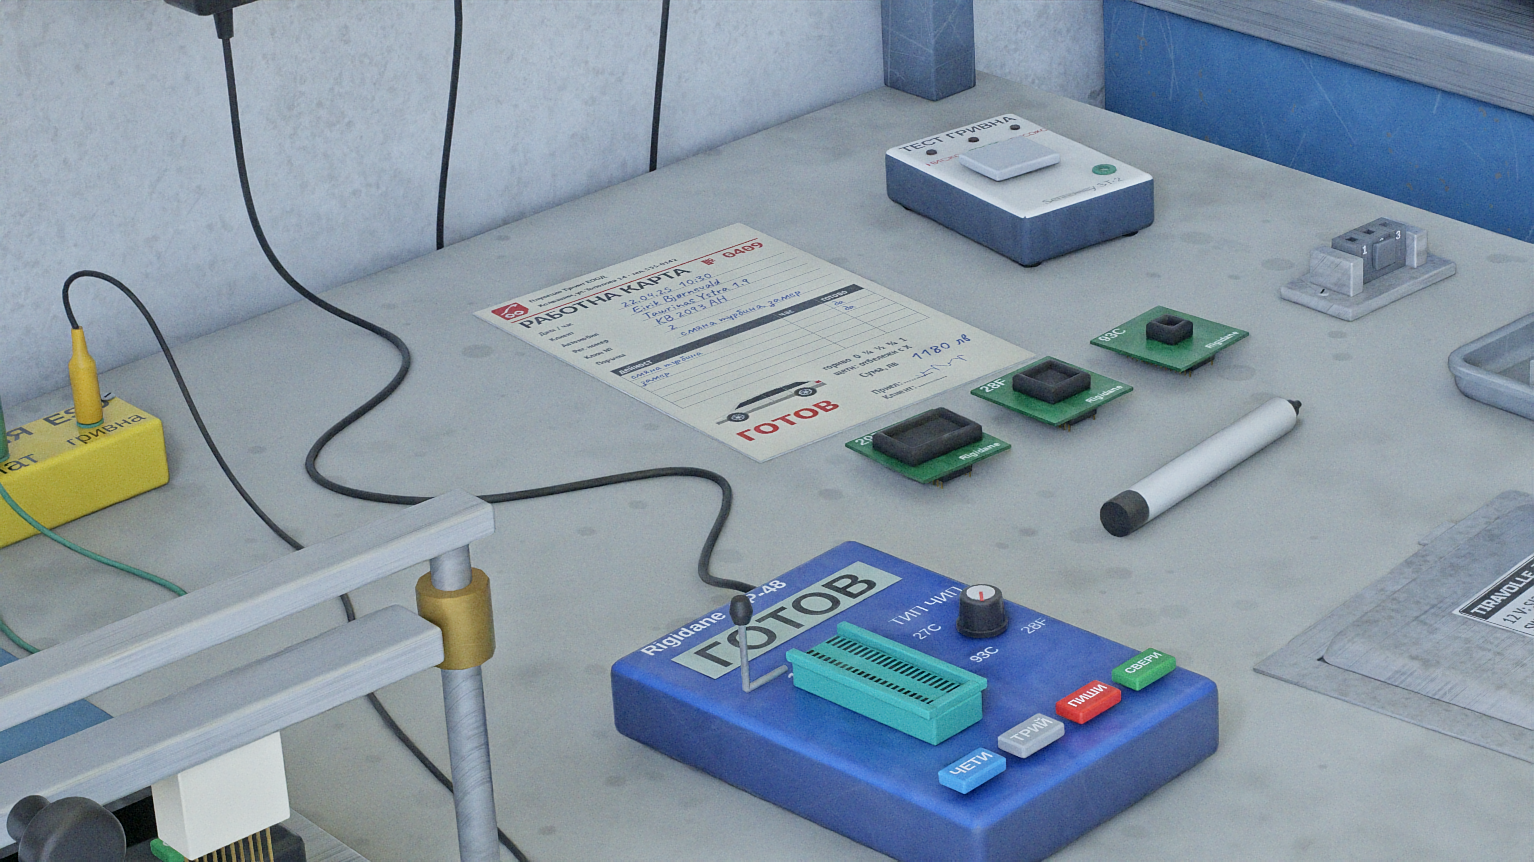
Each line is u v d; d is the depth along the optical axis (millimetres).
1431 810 1291
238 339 1706
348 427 1616
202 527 1538
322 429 1615
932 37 1910
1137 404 1592
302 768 1359
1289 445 1549
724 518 1513
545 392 1636
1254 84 1978
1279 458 1539
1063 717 1293
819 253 1757
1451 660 1361
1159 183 1811
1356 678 1371
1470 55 1848
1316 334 1645
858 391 1617
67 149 1663
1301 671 1378
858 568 1398
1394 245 1676
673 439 1587
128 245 1698
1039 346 1650
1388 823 1285
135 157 1688
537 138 1837
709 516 1521
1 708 1037
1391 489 1508
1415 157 1910
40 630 1466
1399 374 1604
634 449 1580
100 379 1675
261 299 1756
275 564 1099
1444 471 1520
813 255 1756
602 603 1459
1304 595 1433
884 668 1307
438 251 1786
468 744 1153
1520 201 1867
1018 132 1800
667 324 1692
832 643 1326
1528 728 1332
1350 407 1578
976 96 1930
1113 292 1698
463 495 1133
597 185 1871
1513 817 1284
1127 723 1287
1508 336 1599
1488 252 1714
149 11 1671
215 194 1722
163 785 1092
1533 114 1831
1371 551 1462
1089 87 2088
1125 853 1277
